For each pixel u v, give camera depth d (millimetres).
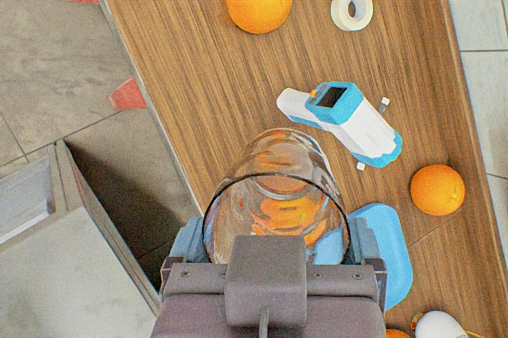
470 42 673
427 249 821
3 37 1174
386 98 724
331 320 195
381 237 773
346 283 216
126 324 738
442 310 864
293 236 212
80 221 682
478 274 878
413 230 800
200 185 635
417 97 752
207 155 631
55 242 674
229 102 630
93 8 1242
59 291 689
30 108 1226
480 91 697
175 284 221
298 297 185
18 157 1236
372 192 751
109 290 718
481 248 836
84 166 1305
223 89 623
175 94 599
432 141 781
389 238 779
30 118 1230
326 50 673
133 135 1342
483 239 820
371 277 219
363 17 665
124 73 1302
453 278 860
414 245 807
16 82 1203
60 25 1219
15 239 683
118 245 1240
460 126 743
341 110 511
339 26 669
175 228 1442
